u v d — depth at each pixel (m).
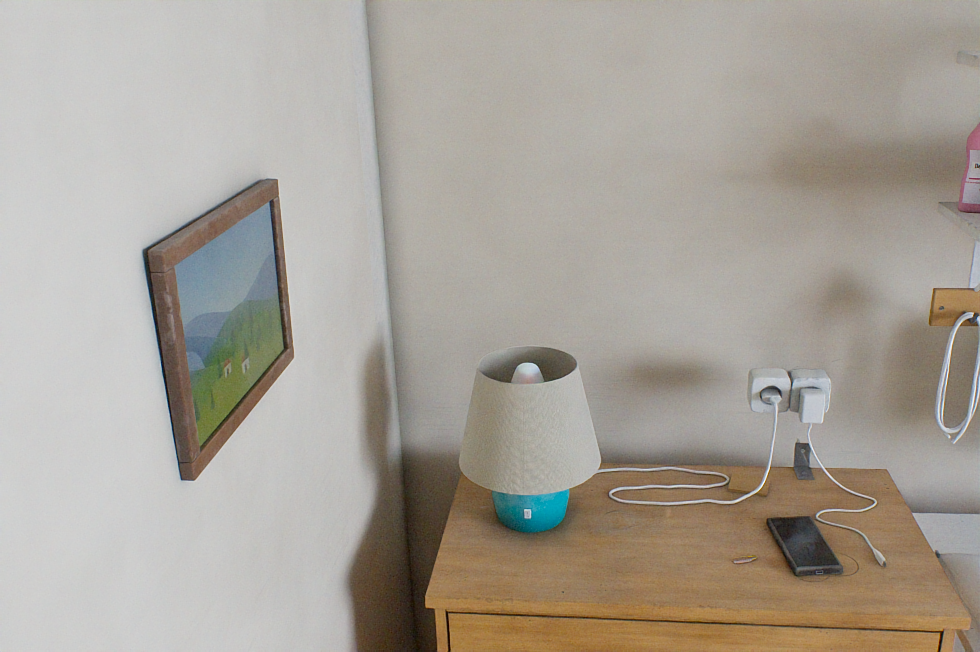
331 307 1.525
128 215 0.873
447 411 2.010
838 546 1.567
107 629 0.838
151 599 0.920
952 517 1.798
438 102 1.781
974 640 1.471
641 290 1.866
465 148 1.806
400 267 1.907
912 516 1.643
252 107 1.179
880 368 1.866
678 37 1.691
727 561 1.540
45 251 0.743
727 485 1.766
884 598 1.434
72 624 0.783
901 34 1.646
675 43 1.695
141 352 0.898
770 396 1.714
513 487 1.542
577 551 1.583
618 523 1.659
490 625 1.511
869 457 1.935
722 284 1.842
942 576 1.480
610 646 1.499
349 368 1.634
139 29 0.891
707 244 1.818
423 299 1.926
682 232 1.815
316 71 1.439
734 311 1.859
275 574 1.269
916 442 1.912
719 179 1.771
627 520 1.667
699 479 1.791
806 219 1.779
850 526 1.622
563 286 1.881
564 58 1.726
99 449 0.824
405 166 1.832
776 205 1.776
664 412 1.953
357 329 1.686
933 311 1.673
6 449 0.695
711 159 1.760
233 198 1.120
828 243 1.790
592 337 1.912
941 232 1.758
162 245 0.911
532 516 1.620
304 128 1.383
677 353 1.904
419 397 2.006
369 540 1.779
